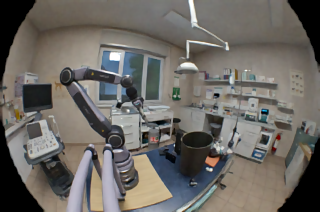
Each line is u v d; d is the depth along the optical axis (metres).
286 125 0.646
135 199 0.290
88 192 0.231
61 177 0.391
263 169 0.675
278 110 0.911
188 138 0.638
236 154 1.444
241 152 1.307
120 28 1.660
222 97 2.331
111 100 1.943
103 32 1.429
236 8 0.624
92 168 0.438
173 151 0.812
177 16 1.249
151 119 1.942
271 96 1.094
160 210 0.240
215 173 0.483
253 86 1.527
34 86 0.339
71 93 0.258
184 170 0.509
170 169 0.583
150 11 1.189
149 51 2.136
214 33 1.613
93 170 0.412
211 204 0.534
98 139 1.739
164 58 2.559
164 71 2.573
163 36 2.156
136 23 1.554
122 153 0.367
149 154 0.764
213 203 0.540
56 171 0.368
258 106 1.417
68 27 0.888
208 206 0.516
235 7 0.614
